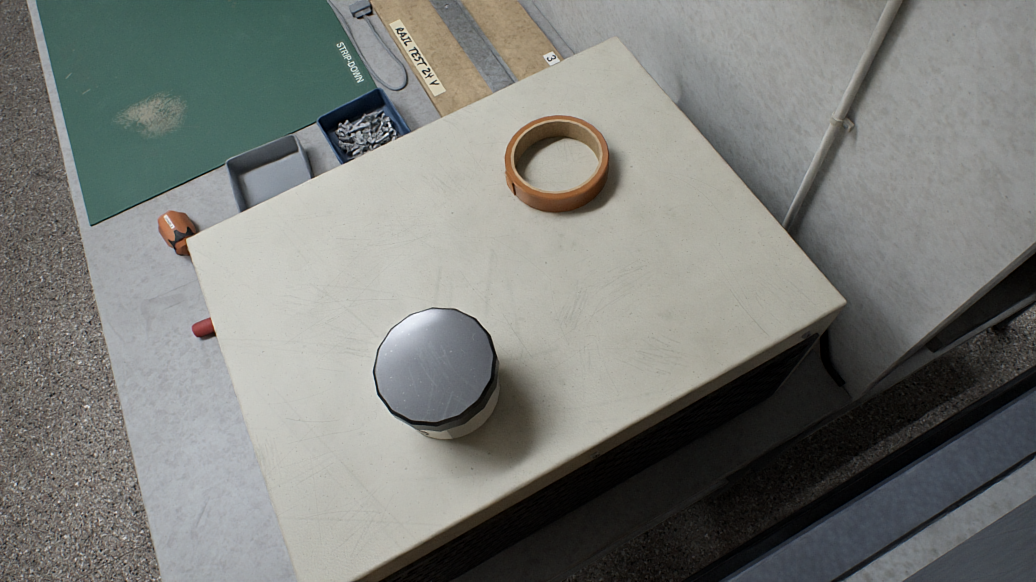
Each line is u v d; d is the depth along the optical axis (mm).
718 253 478
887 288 502
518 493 427
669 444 554
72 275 1813
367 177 540
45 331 1741
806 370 641
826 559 399
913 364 1281
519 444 431
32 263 1845
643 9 640
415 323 418
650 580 1338
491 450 431
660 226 493
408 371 404
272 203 538
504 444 432
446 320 417
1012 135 348
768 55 500
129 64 923
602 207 505
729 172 508
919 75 384
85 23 972
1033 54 318
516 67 837
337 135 820
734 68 549
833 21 425
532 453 427
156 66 916
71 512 1516
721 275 470
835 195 506
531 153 535
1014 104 339
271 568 607
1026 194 357
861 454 1406
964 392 1442
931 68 374
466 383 397
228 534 625
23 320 1763
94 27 966
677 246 484
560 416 436
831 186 506
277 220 530
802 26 452
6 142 2064
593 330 461
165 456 665
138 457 667
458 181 530
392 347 412
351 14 929
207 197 808
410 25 890
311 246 515
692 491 601
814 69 462
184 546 624
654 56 665
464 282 488
